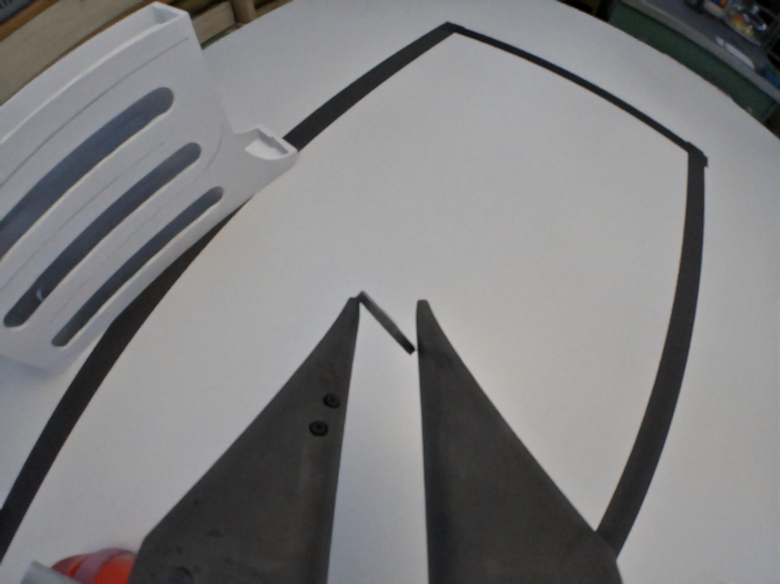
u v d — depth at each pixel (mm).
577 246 303
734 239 325
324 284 279
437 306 275
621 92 426
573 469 227
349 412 241
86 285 213
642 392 250
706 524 201
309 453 61
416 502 218
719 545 191
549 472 227
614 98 415
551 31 494
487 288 283
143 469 212
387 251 293
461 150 343
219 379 245
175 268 280
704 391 250
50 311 193
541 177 335
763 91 618
